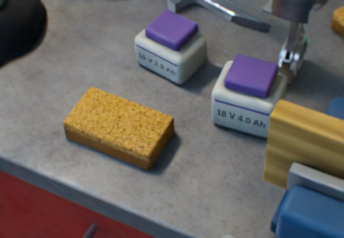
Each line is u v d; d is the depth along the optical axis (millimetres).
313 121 637
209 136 816
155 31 845
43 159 802
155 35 845
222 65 889
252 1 965
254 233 732
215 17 947
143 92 863
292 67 829
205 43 862
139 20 948
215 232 734
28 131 829
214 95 788
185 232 735
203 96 856
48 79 883
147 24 942
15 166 808
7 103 859
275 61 890
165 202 760
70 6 970
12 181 876
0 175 881
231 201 758
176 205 757
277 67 786
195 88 865
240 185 771
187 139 814
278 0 742
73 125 796
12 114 847
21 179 825
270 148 675
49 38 931
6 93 870
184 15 951
